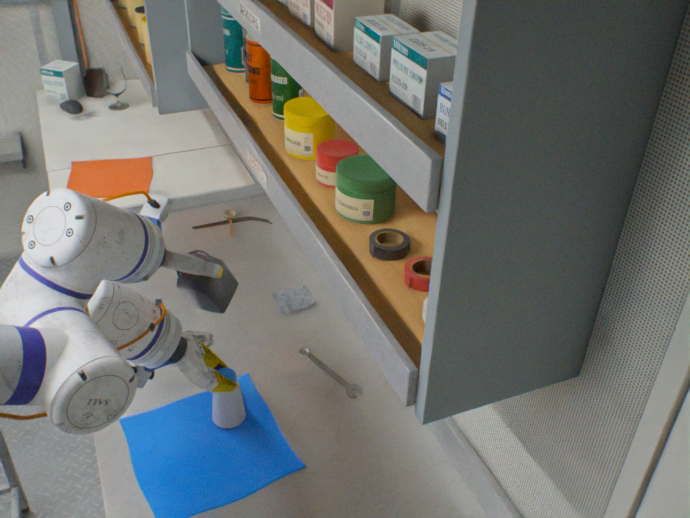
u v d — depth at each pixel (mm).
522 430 1015
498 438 1086
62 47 2830
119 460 1217
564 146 644
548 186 664
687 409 707
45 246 834
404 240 1022
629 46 610
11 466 2021
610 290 779
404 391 787
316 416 1312
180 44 1723
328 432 1281
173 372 1400
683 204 660
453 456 1217
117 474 1193
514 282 720
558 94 608
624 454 812
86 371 746
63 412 746
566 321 791
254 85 1459
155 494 1159
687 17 615
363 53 913
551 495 977
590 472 881
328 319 1550
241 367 1417
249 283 1654
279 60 976
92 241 838
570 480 926
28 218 850
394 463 1226
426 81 765
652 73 638
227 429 1280
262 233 1838
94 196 1976
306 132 1242
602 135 655
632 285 745
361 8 958
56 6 2742
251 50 1419
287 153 1294
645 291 729
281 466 1212
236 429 1280
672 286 693
